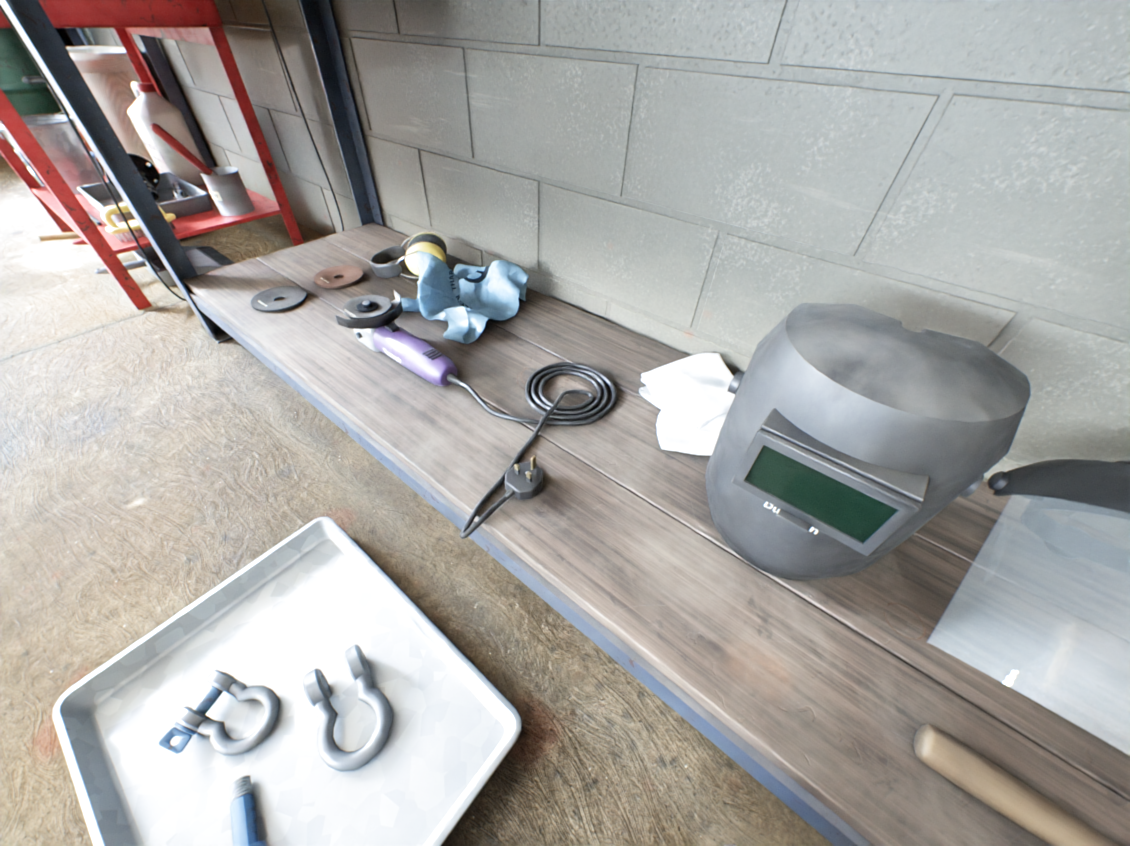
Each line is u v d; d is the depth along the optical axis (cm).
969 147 48.7
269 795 48.4
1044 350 53.5
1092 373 51.9
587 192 83.0
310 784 49.1
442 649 58.4
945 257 54.9
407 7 86.5
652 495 60.5
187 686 55.8
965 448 32.8
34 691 55.4
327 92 109.6
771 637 47.0
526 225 96.9
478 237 109.3
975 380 33.4
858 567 45.7
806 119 56.4
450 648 56.5
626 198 78.6
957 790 38.0
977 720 41.9
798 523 38.8
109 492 77.8
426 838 46.1
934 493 35.6
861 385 34.1
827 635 47.3
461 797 48.5
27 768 49.9
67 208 104.1
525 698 56.1
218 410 94.0
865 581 51.9
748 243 69.1
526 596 65.8
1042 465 46.5
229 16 128.1
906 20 46.8
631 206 78.7
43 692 55.3
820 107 54.9
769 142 60.3
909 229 55.6
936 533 57.0
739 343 79.2
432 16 83.9
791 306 69.9
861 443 34.5
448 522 74.9
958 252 53.8
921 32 46.5
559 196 87.3
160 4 100.1
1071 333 51.3
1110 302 48.1
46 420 90.6
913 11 46.1
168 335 114.4
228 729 52.6
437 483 61.2
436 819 47.2
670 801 49.1
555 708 55.3
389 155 114.7
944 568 53.4
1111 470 41.2
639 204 77.6
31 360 105.3
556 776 50.4
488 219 103.6
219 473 81.5
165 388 98.9
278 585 65.7
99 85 163.9
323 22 102.5
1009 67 44.1
